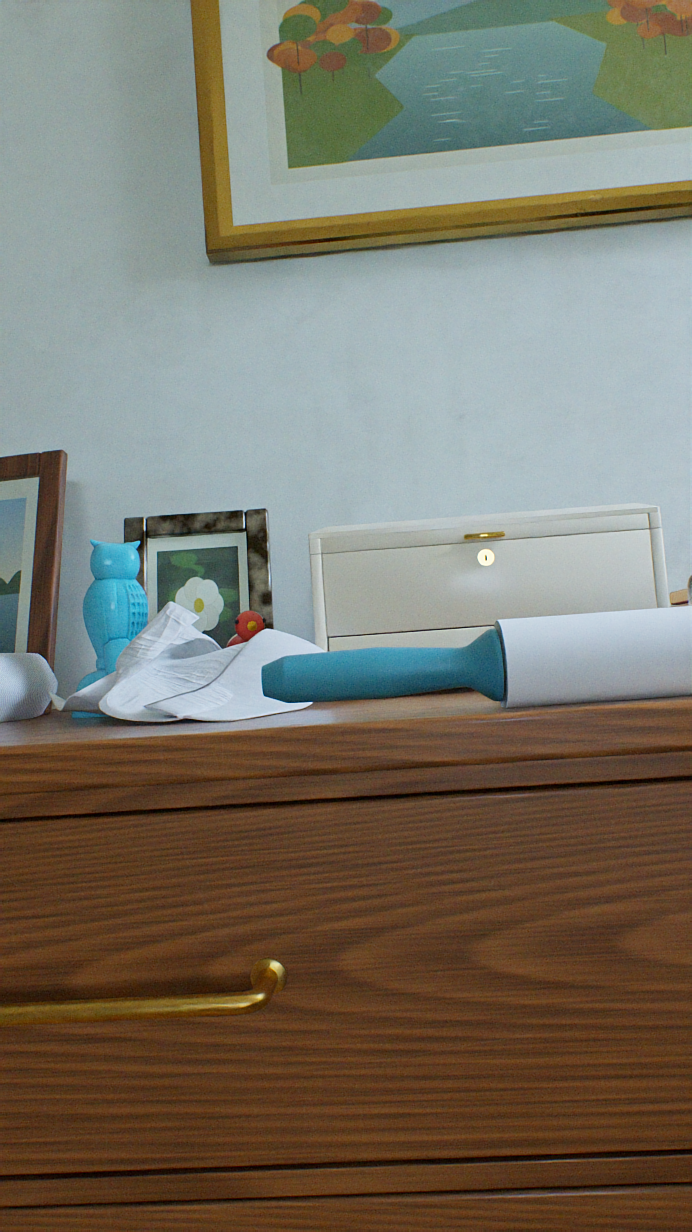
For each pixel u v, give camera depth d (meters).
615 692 0.409
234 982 0.401
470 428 0.874
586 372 0.871
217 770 0.396
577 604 0.605
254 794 0.407
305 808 0.405
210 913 0.404
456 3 0.885
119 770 0.399
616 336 0.872
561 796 0.398
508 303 0.881
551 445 0.868
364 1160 0.393
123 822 0.409
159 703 0.498
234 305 0.898
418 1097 0.393
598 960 0.392
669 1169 0.384
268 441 0.886
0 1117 0.404
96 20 0.929
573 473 0.865
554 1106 0.389
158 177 0.913
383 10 0.889
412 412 0.879
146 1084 0.401
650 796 0.395
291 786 0.406
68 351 0.906
